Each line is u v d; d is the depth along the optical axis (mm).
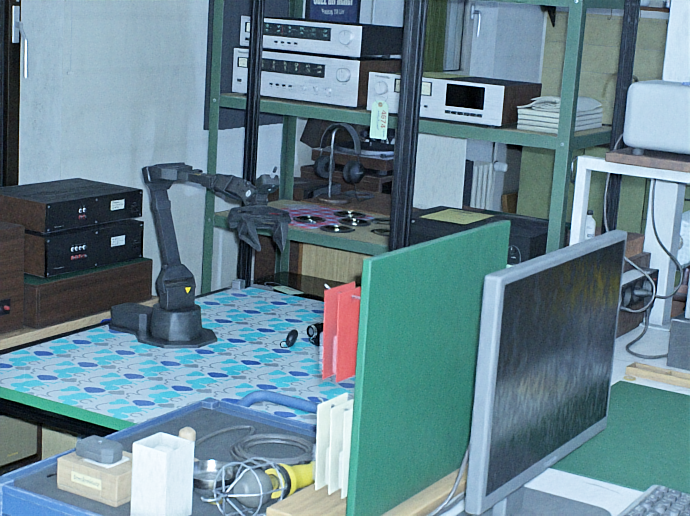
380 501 1767
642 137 2431
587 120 3904
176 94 4990
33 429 4151
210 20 5069
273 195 5248
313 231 4150
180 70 4987
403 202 2455
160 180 3491
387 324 1704
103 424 2898
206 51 5101
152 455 1977
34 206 3911
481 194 7063
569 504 1868
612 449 2136
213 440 2360
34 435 4159
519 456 1681
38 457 4177
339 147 5666
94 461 2090
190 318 3460
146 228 4967
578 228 2541
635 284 2745
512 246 3776
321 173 4761
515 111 3835
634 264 2598
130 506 2053
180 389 3096
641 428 2248
